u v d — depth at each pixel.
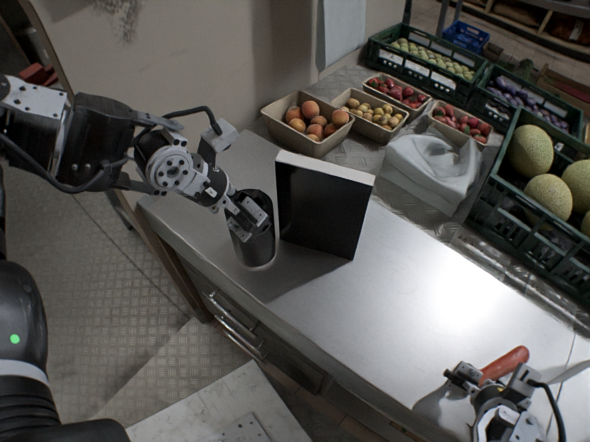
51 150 0.301
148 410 1.172
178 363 1.287
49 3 0.386
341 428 1.137
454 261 0.648
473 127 0.917
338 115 0.846
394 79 1.032
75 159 0.328
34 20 0.402
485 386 0.422
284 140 0.888
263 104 0.951
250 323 0.912
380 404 0.580
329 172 0.499
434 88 1.121
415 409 0.497
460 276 0.629
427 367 0.536
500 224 0.703
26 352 0.173
